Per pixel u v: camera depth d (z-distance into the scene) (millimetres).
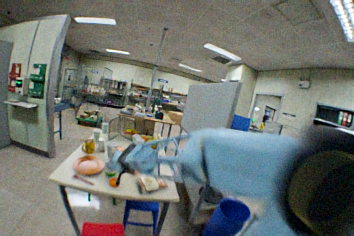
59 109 1715
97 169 696
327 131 63
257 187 113
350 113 880
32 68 1064
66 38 3361
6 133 1081
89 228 522
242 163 127
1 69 773
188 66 5799
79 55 5710
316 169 63
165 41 3368
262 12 1186
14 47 865
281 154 97
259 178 112
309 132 96
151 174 314
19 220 444
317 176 60
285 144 99
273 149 104
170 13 1913
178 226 1118
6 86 965
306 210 61
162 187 708
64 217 779
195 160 169
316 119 1529
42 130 1345
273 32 1498
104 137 1205
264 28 1517
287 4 801
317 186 59
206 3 1434
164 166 981
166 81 7298
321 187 55
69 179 540
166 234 995
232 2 1240
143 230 985
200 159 167
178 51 4036
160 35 2995
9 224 334
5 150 994
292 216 71
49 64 1162
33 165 1140
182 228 1099
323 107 1506
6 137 1082
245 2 1142
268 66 2909
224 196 1378
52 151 1476
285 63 2284
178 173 2180
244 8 1269
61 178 518
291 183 78
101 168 717
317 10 582
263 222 116
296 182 75
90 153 849
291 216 72
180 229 1082
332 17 485
